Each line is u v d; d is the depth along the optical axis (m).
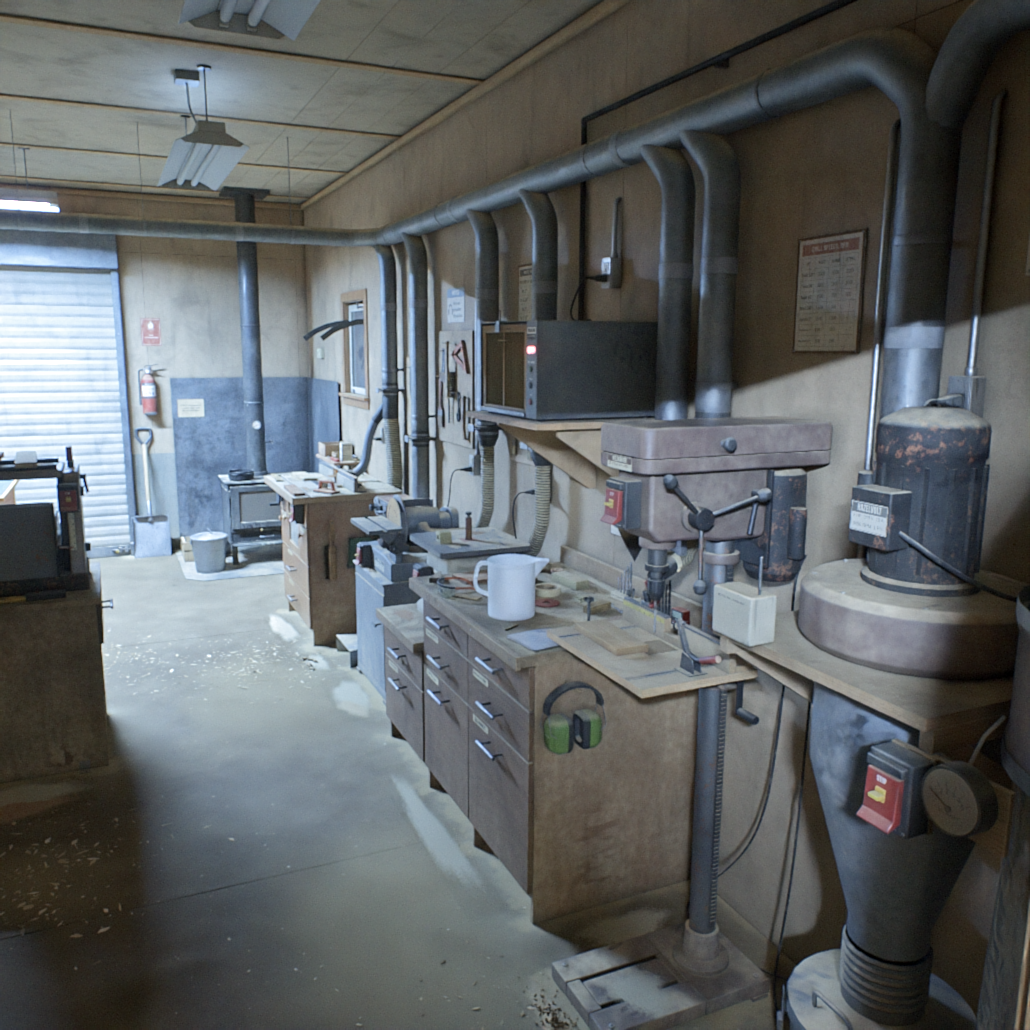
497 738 2.844
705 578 2.314
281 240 5.243
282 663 4.972
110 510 7.374
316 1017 2.358
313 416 7.754
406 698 3.725
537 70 3.622
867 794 1.365
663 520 2.125
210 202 7.341
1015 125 1.791
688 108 2.521
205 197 7.346
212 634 5.461
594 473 3.406
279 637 5.413
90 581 3.865
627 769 2.793
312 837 3.220
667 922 2.756
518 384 2.901
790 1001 1.806
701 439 2.090
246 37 3.511
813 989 1.824
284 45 3.602
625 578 3.227
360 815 3.372
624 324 2.845
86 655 3.649
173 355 7.445
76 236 6.827
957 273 1.934
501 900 2.860
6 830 3.253
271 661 5.003
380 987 2.470
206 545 6.814
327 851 3.131
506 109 3.909
